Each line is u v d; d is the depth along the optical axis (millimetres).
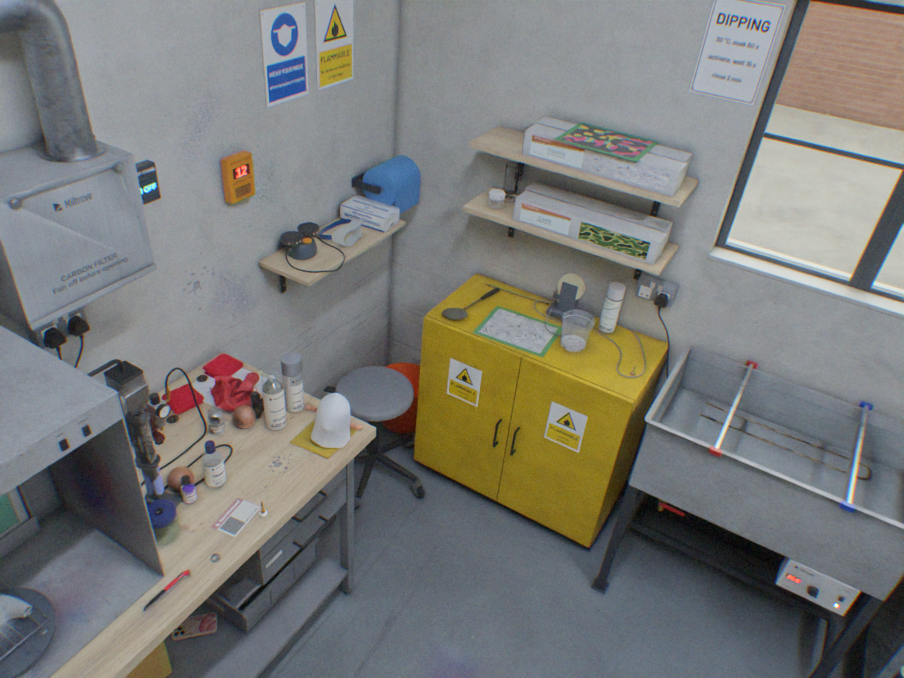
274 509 2020
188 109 2079
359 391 3048
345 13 2510
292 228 2696
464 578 2932
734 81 2270
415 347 3641
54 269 1636
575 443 2762
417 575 2927
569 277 2841
